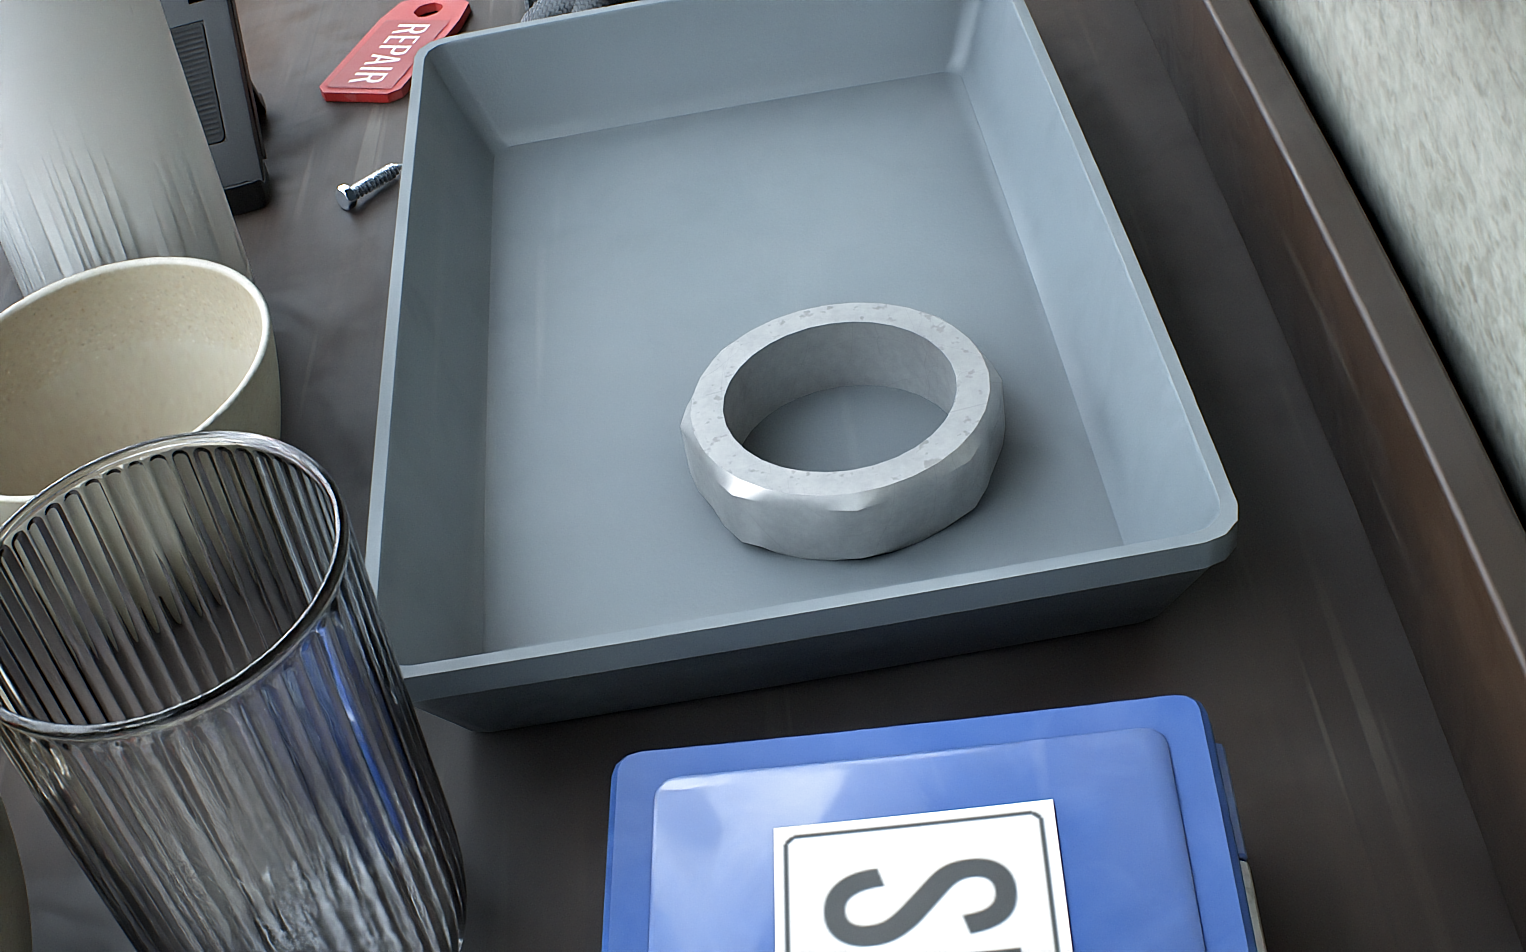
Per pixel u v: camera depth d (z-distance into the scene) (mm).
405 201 593
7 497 462
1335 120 543
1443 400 433
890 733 399
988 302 575
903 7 671
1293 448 517
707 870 378
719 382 528
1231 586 483
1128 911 357
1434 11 436
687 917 370
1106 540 495
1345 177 503
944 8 671
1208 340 555
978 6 668
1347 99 526
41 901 457
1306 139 518
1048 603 453
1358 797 429
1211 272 578
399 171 685
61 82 516
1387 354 448
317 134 715
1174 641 472
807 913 366
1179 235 594
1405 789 428
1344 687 453
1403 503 447
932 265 592
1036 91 602
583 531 525
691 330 584
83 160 532
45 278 557
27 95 515
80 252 549
